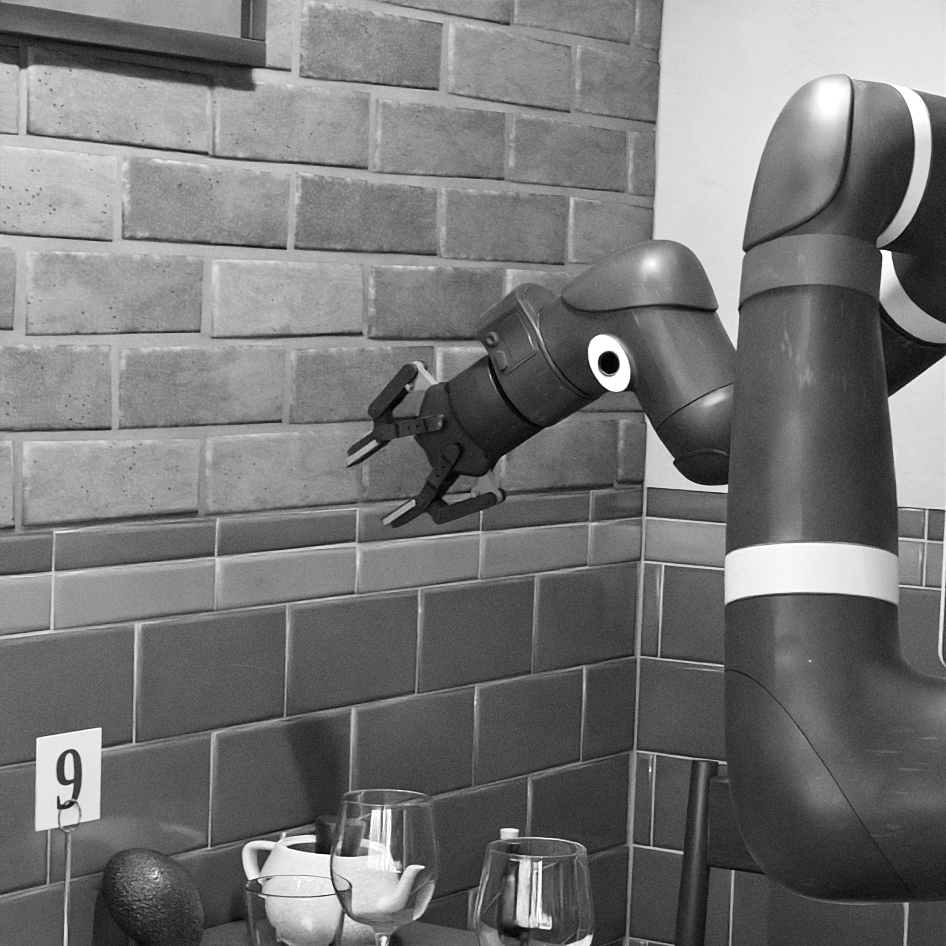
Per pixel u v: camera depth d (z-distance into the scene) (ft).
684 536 9.741
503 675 9.144
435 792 8.868
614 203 9.492
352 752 8.482
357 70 8.198
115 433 7.459
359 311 8.310
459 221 8.709
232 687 7.952
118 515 7.477
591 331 7.139
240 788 8.023
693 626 9.747
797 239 5.659
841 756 5.424
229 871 8.015
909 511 9.284
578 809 9.619
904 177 5.740
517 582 9.166
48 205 7.153
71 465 7.302
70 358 7.271
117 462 7.453
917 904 9.368
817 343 5.600
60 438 7.280
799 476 5.556
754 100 9.474
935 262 6.132
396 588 8.598
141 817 7.665
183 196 7.589
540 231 9.105
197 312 7.689
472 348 8.840
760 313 5.691
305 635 8.220
